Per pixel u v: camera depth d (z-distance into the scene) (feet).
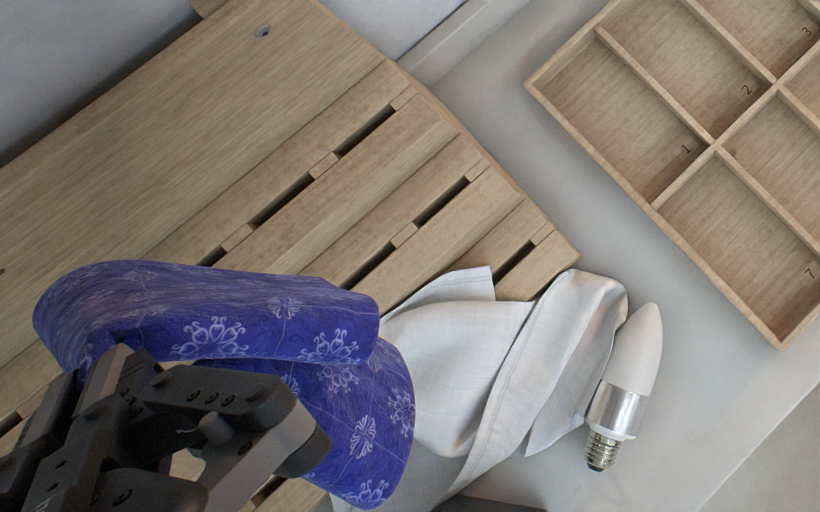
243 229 2.114
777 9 2.657
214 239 2.109
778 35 2.641
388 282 2.244
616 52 2.578
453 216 2.275
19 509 0.851
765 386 2.463
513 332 2.379
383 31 2.303
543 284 2.399
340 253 2.261
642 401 2.352
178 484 0.755
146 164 1.828
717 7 2.661
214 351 1.098
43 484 0.798
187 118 1.801
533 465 2.432
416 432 2.298
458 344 2.337
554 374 2.407
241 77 1.820
